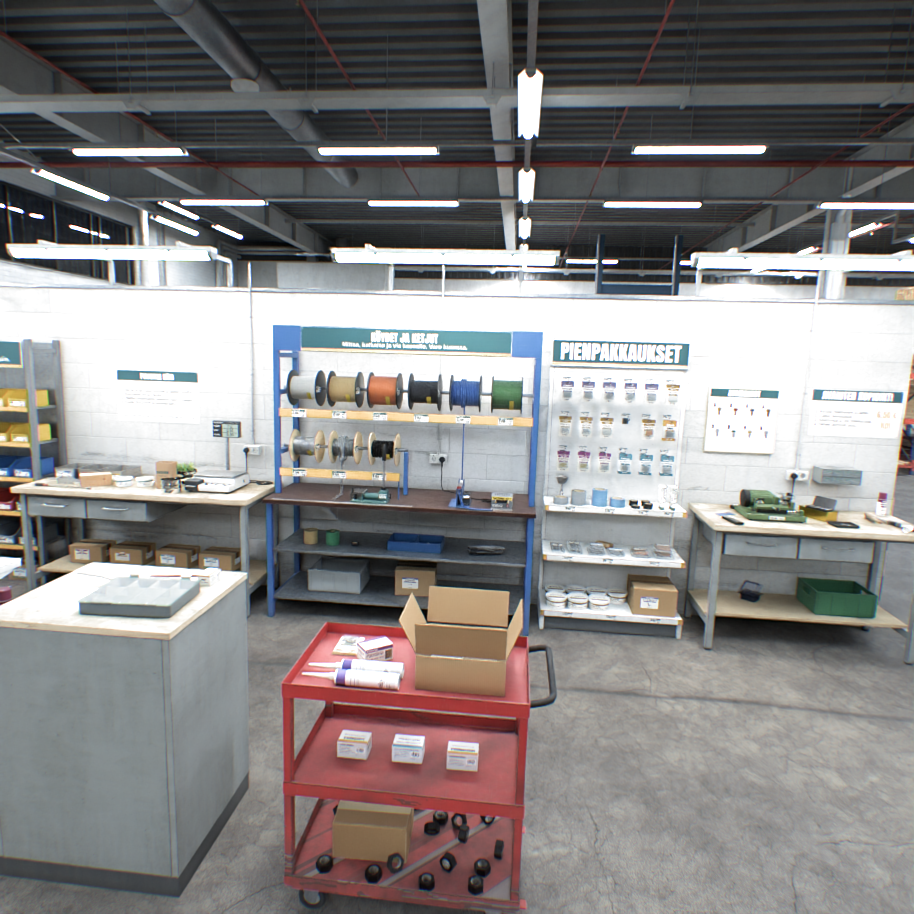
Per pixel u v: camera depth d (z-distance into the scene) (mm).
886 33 6929
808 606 4424
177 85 8852
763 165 9182
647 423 4497
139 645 2075
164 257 4192
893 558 6485
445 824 2409
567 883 2319
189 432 5072
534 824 2609
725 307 4491
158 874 2204
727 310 4492
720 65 7781
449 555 4485
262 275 21329
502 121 8168
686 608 4772
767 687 3787
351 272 19553
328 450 4580
